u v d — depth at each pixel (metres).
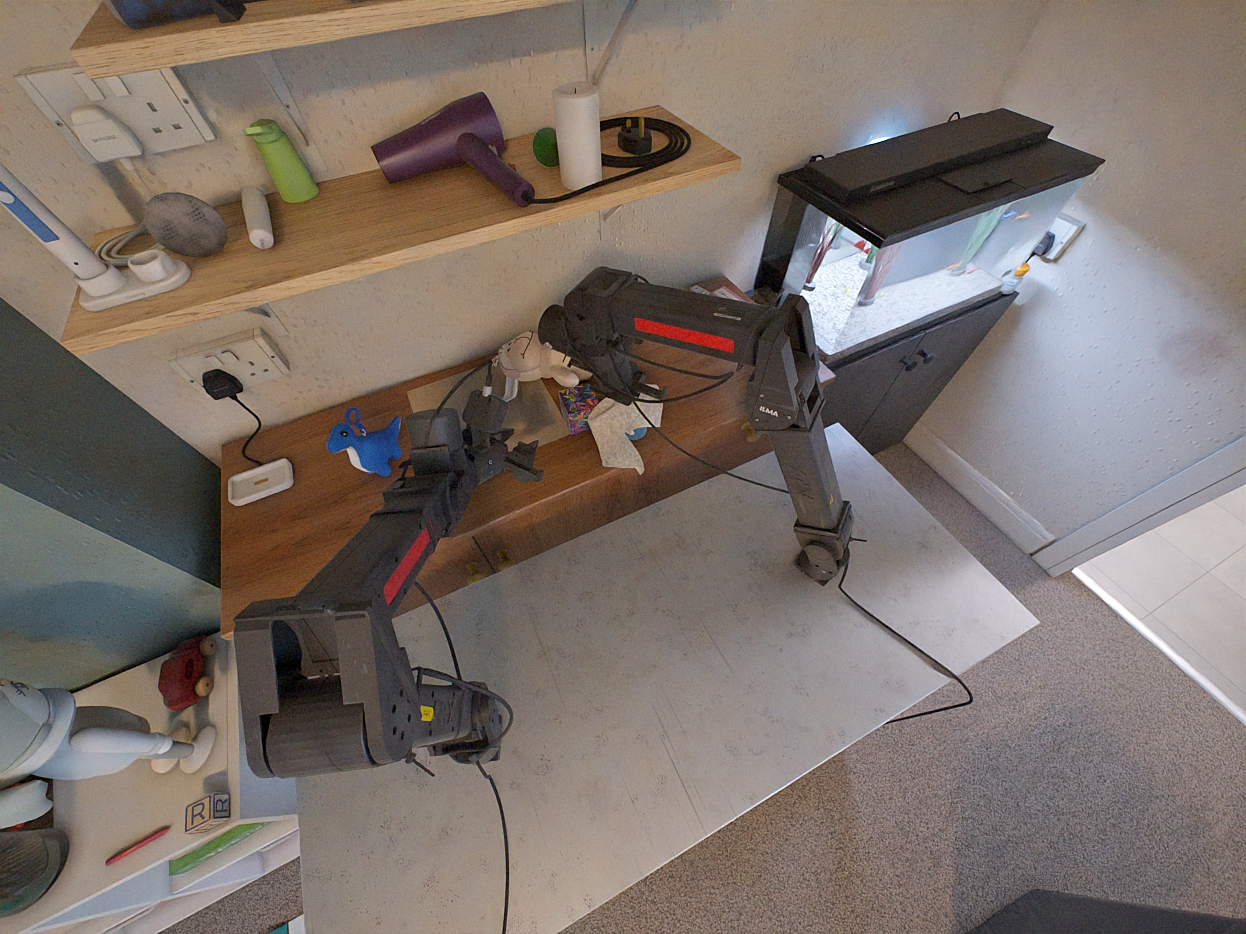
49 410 0.646
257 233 0.570
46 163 0.573
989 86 1.161
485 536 0.851
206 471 0.939
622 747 0.613
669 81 0.822
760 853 1.155
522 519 0.864
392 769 0.607
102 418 0.732
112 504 0.684
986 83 1.150
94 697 0.836
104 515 0.663
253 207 0.603
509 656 0.684
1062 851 1.139
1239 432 1.041
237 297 0.545
